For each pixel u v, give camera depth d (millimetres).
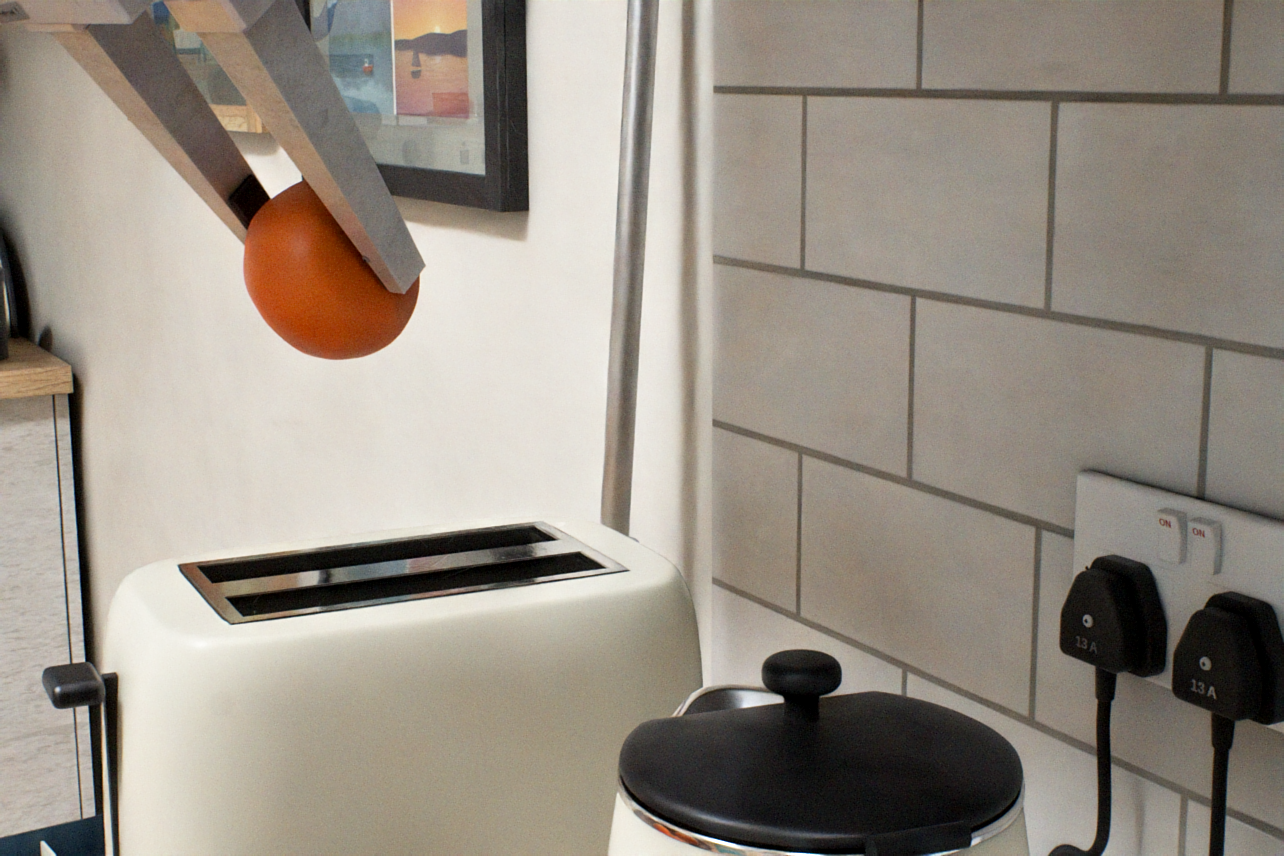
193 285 2114
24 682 2693
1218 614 744
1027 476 883
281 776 748
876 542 995
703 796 504
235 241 1961
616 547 877
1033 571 886
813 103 1005
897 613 985
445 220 1476
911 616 974
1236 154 752
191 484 2206
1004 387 891
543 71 1301
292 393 1848
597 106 1238
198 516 2193
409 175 1469
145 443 2377
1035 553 884
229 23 447
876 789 503
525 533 915
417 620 769
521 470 1399
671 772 519
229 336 2013
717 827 494
